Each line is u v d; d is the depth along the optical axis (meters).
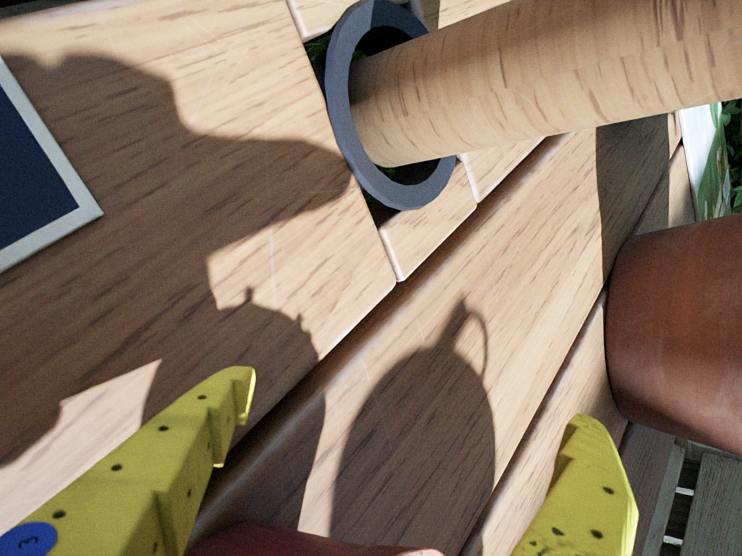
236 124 0.131
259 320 0.136
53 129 0.100
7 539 0.064
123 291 0.110
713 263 0.292
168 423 0.088
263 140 0.137
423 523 0.187
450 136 0.155
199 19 0.123
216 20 0.127
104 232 0.107
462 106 0.145
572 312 0.291
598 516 0.076
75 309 0.103
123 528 0.068
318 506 0.150
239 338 0.131
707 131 0.576
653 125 0.421
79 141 0.104
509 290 0.236
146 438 0.084
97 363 0.106
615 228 0.347
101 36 0.107
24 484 0.096
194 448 0.086
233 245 0.130
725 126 1.060
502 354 0.231
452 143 0.157
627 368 0.321
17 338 0.096
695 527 0.807
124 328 0.110
